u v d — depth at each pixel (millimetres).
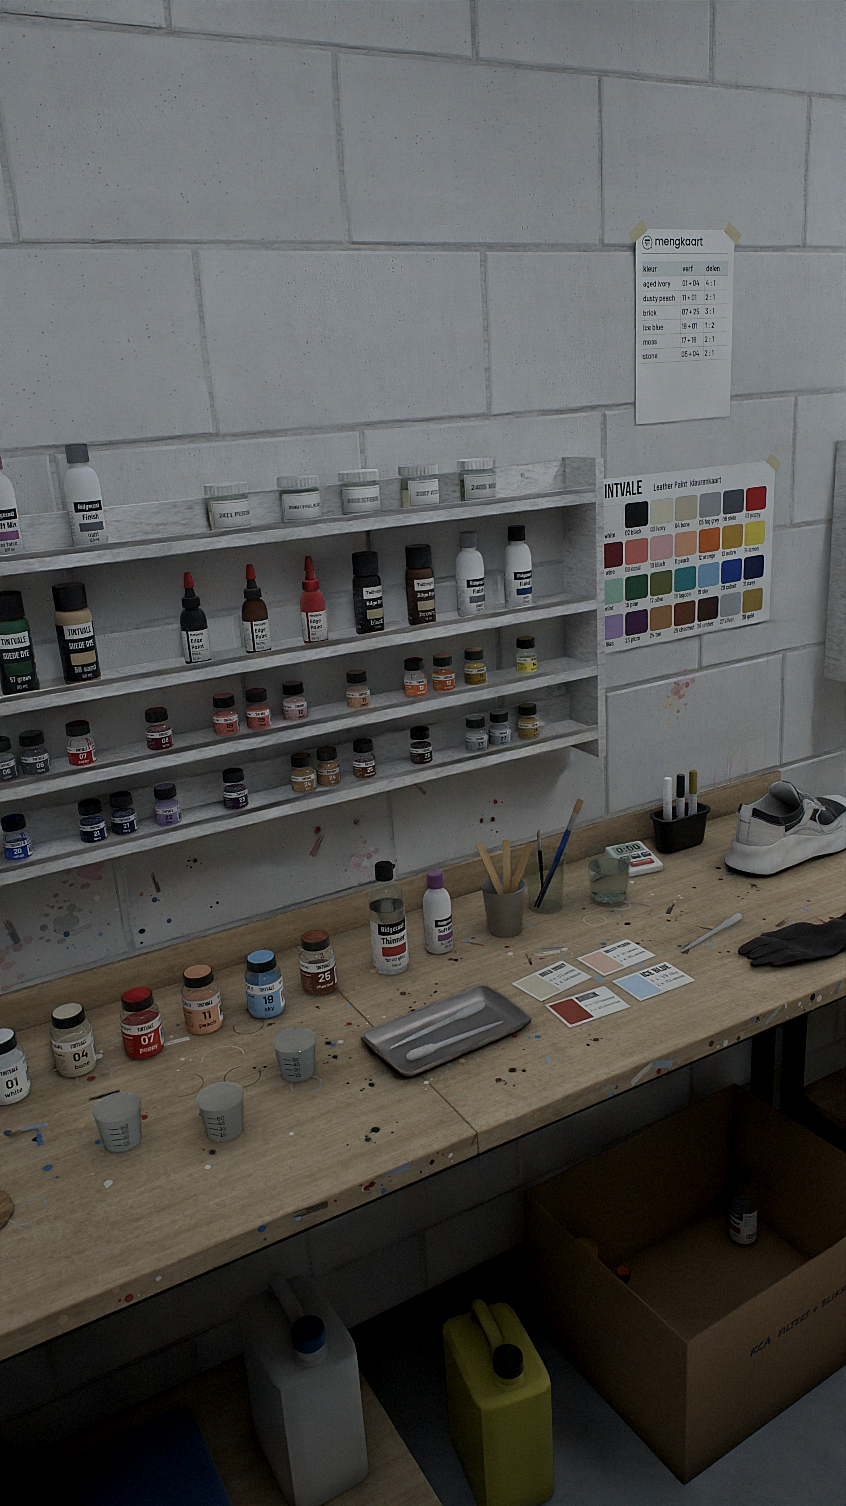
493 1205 2114
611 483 1827
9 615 1347
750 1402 1838
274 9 1393
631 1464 1830
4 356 1339
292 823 1694
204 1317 1843
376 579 1581
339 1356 1562
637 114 1684
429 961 1666
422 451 1646
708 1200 2353
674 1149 2246
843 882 1837
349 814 1740
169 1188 1217
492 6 1531
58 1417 1750
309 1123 1311
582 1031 1462
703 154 1761
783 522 2047
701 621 2001
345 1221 1942
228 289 1450
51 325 1356
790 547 2071
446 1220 2065
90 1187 1226
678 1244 2281
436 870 1670
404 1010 1538
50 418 1382
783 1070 2433
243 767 1616
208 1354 1867
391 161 1515
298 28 1413
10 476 1376
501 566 1765
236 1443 1711
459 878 1861
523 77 1579
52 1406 1740
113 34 1312
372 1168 1229
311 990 1583
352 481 1526
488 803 1870
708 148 1763
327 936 1579
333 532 1511
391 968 1625
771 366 1940
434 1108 1325
